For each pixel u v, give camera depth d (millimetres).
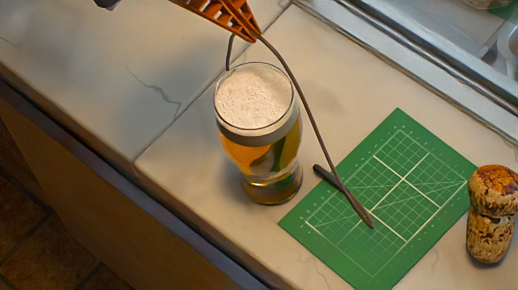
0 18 1357
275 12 1314
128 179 1534
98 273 2167
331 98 1249
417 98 1237
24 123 1630
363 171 1198
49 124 1581
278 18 1310
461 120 1217
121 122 1265
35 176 1878
